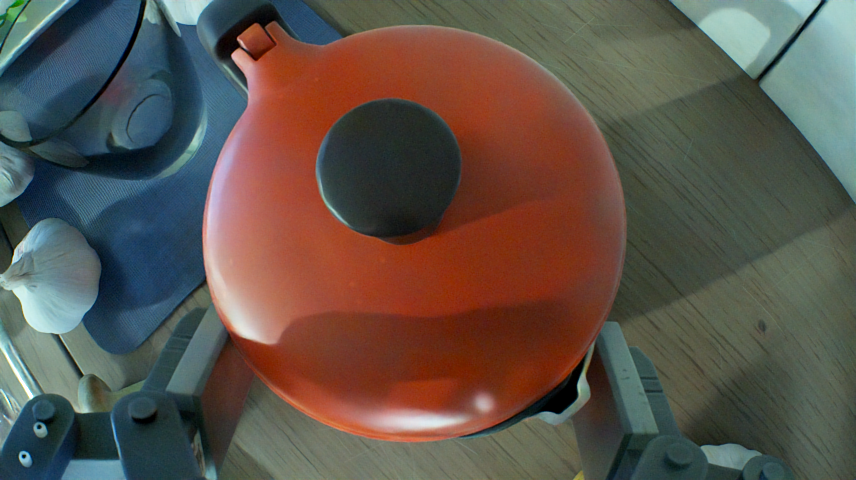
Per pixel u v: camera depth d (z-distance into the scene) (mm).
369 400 105
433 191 83
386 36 117
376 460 238
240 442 242
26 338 255
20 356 229
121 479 87
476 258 104
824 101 219
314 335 105
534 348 104
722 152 252
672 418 108
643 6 267
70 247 227
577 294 106
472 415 105
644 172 253
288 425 242
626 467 99
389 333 103
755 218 246
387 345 103
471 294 103
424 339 103
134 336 250
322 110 111
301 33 271
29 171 251
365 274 104
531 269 104
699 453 93
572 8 268
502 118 109
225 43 124
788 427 229
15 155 241
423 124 85
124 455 81
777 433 229
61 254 222
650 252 247
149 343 251
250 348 109
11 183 241
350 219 83
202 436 101
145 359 250
